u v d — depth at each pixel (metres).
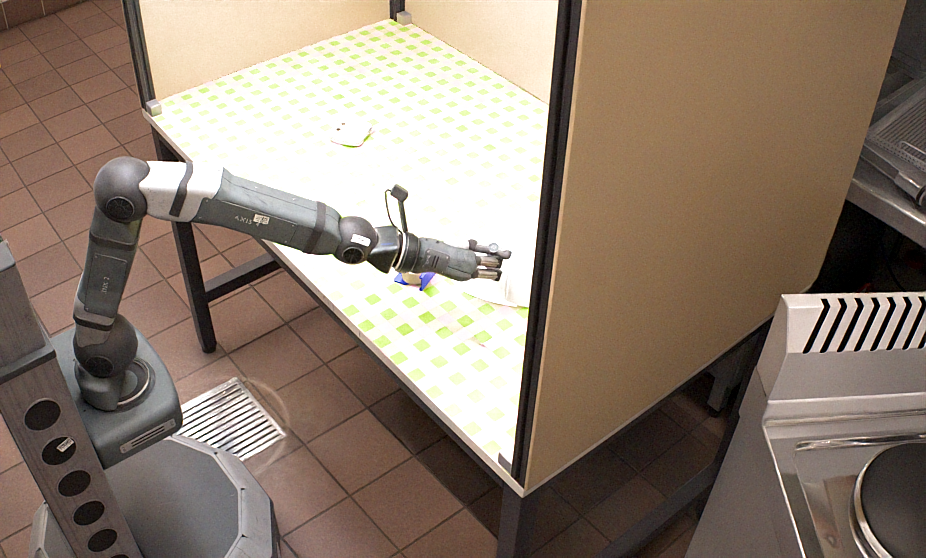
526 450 1.235
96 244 1.333
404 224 1.450
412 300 1.574
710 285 1.313
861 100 1.333
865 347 1.120
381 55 2.212
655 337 1.283
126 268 1.371
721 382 2.320
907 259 2.228
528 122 1.999
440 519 2.162
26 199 3.057
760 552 1.191
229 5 2.031
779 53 1.076
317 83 2.107
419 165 1.868
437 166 1.867
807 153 1.296
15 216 2.985
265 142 1.922
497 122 1.995
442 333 1.517
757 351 1.776
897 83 2.069
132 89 3.614
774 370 1.155
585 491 2.230
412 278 1.589
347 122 1.947
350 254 1.396
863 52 1.245
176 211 1.311
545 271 1.023
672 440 2.352
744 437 1.271
